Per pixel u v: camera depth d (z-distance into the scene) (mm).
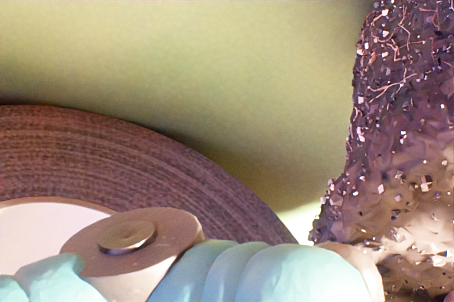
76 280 83
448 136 201
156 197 307
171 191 311
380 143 213
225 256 81
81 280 83
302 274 78
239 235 306
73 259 84
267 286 78
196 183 316
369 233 218
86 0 295
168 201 307
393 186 207
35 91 319
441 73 224
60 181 300
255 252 82
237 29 302
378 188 209
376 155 213
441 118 204
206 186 316
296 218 357
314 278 78
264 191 348
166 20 300
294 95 318
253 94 319
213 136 331
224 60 310
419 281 225
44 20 300
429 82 225
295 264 79
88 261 85
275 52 307
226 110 323
